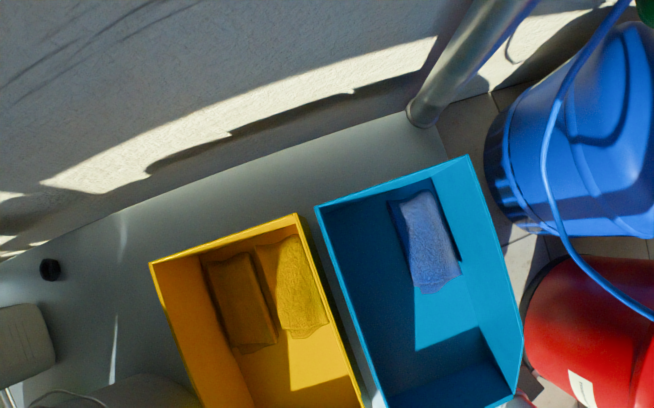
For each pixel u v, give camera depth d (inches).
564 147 16.49
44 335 17.11
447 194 16.98
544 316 22.70
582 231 19.55
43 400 17.53
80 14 6.52
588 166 14.94
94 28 7.24
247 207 18.81
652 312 8.23
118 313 18.24
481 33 9.61
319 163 19.02
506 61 21.29
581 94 14.62
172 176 22.36
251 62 12.34
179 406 15.54
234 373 16.86
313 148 19.10
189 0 7.93
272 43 11.56
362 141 19.12
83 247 18.61
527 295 26.01
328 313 12.90
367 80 17.93
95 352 17.98
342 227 18.53
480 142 27.93
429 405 16.27
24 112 8.76
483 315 16.78
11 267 18.46
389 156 19.04
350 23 11.87
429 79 14.75
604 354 15.32
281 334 18.01
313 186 18.90
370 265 18.34
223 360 16.25
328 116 21.83
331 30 11.97
